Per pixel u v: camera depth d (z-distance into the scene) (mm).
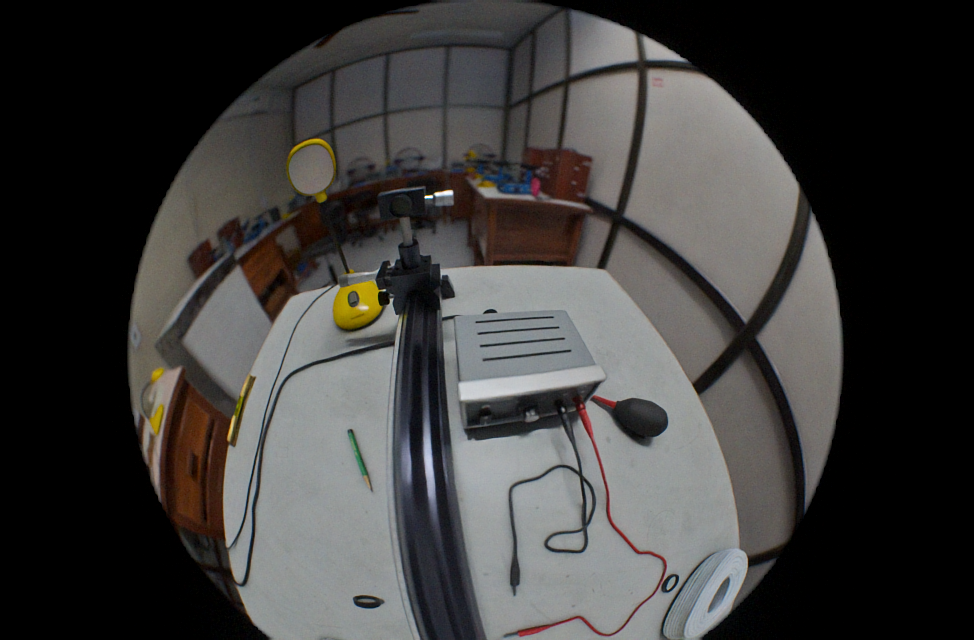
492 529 185
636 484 208
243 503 128
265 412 232
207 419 357
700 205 474
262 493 154
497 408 230
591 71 436
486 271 491
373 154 2285
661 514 174
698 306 660
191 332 380
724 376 543
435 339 277
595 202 1181
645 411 228
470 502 204
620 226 1056
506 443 250
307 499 174
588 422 226
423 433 189
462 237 2754
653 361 341
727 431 497
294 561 109
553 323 271
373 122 1798
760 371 351
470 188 1844
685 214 580
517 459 237
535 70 930
